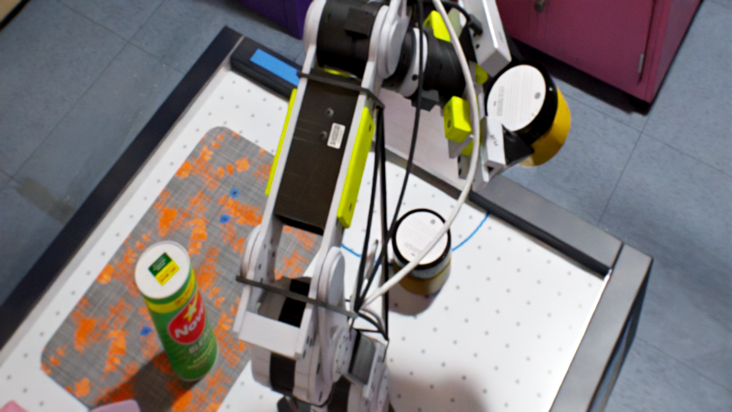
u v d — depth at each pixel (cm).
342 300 85.9
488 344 127.4
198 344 122.4
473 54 96.9
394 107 146.9
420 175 142.6
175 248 116.8
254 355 85.4
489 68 93.8
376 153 88.2
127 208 142.6
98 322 132.5
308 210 82.1
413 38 96.4
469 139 95.7
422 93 95.9
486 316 129.6
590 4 227.5
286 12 259.3
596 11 227.8
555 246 134.1
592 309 127.0
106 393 126.8
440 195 140.5
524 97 103.1
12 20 274.7
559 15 235.6
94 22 272.3
